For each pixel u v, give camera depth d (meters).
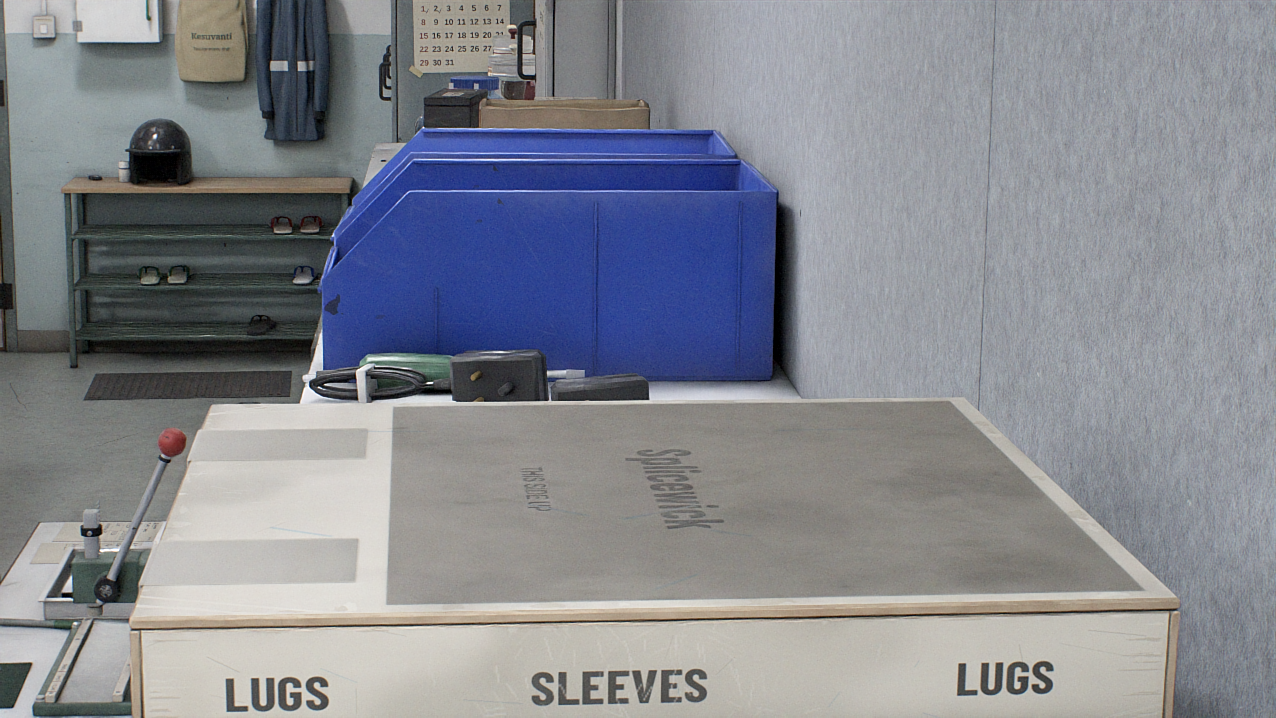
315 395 1.732
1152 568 0.868
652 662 0.664
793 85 1.784
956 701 0.676
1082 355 0.965
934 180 1.261
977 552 0.721
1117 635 0.677
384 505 0.767
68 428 7.625
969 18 1.173
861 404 0.926
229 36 8.589
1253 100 0.755
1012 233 1.085
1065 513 0.767
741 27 2.105
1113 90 0.917
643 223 1.768
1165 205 0.850
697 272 1.779
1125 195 0.901
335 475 0.805
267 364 8.675
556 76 3.746
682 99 2.653
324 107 8.654
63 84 8.651
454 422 0.886
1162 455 0.855
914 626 0.670
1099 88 0.937
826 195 1.629
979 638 0.673
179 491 0.782
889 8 1.389
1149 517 0.872
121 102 8.683
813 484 0.801
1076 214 0.973
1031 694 0.678
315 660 0.654
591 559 0.709
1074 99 0.975
